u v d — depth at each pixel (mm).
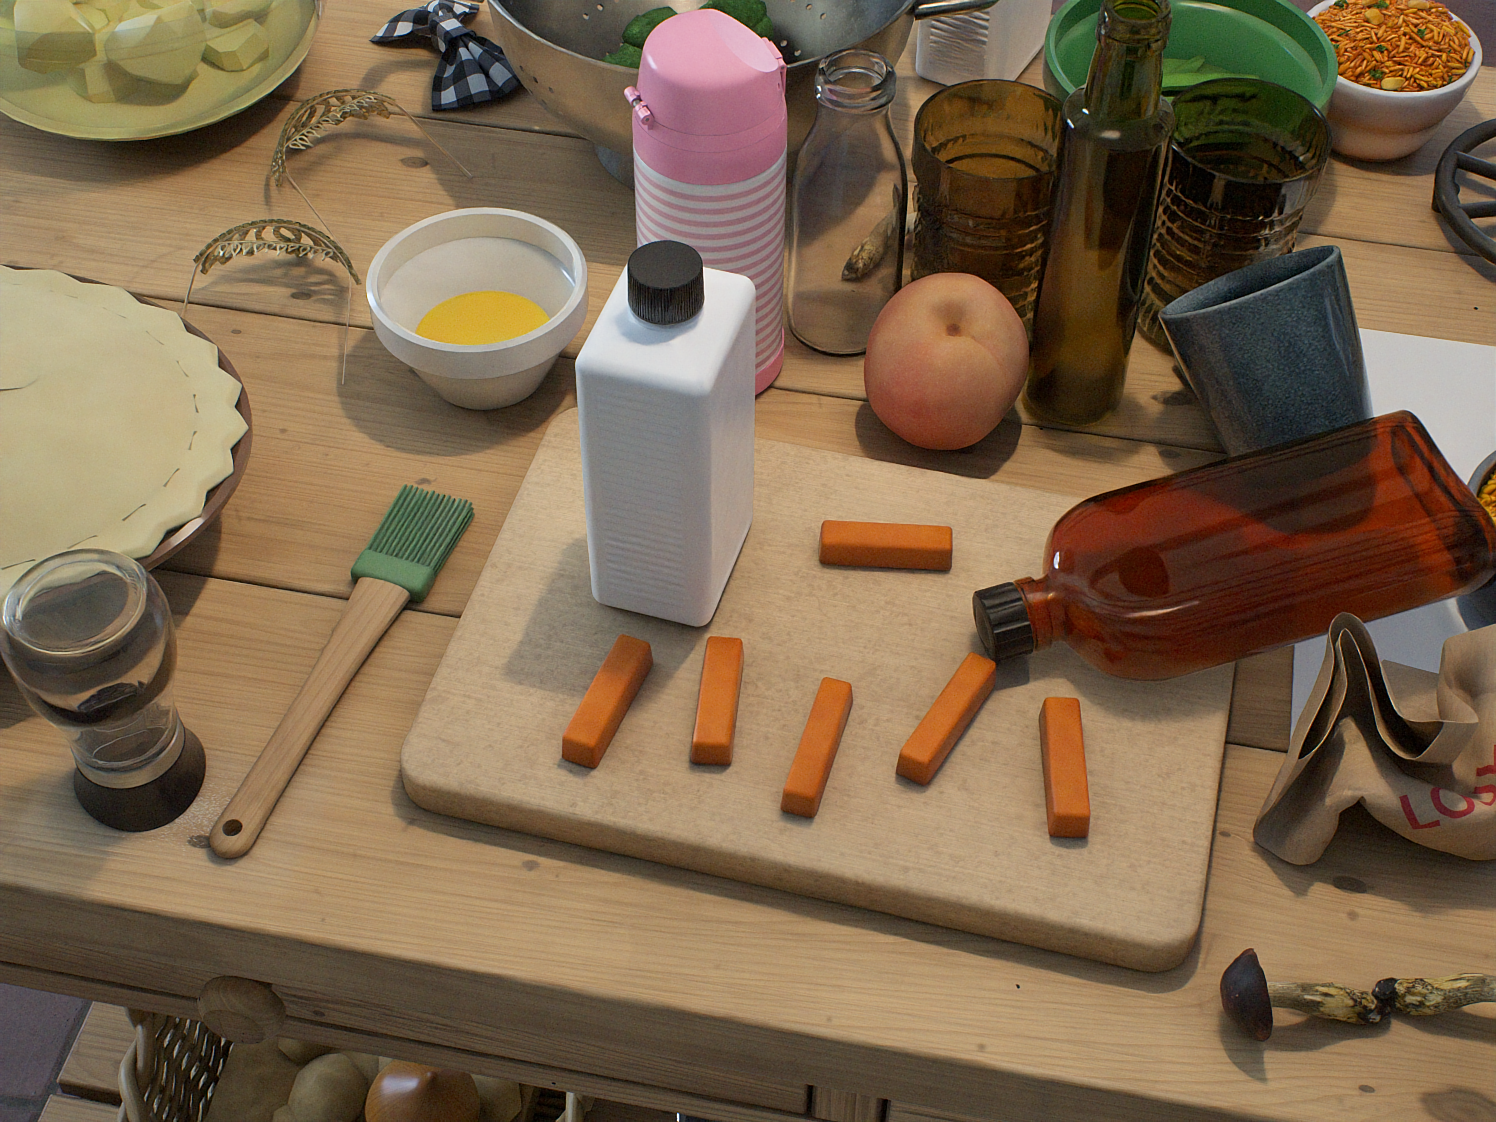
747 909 848
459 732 879
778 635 914
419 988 847
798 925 843
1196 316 945
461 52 1202
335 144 1177
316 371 1055
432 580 956
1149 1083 797
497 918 845
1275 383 942
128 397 930
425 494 984
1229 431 968
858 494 970
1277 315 931
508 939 838
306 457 1015
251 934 843
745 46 925
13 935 1000
